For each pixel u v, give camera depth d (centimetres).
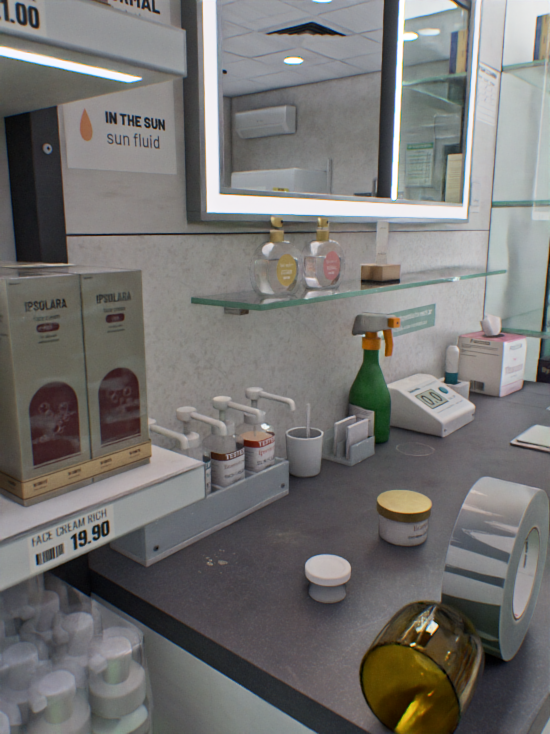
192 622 59.6
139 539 71.5
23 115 57.1
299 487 90.5
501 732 46.7
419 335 132.4
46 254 59.6
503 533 50.0
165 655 62.4
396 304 122.8
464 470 96.8
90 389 43.1
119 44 38.7
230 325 87.2
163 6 71.2
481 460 100.9
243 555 71.8
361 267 101.7
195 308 81.6
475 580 49.7
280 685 52.2
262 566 69.5
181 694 61.7
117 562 70.3
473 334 144.9
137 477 45.7
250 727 55.6
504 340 137.2
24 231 60.3
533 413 126.3
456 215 132.2
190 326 81.4
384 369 122.7
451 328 144.4
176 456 49.8
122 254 71.7
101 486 44.1
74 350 41.8
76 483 43.3
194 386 83.4
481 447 106.9
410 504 74.5
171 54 41.8
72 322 41.3
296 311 98.3
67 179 65.1
